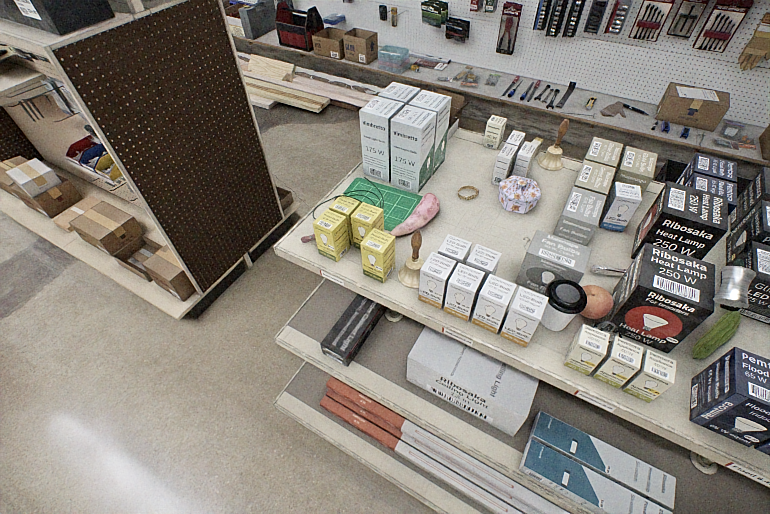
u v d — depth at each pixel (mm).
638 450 1042
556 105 2680
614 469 969
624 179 1101
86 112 1168
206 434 1566
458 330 891
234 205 1848
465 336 883
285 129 3059
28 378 1736
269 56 3754
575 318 910
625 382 795
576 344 778
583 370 813
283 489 1434
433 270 863
